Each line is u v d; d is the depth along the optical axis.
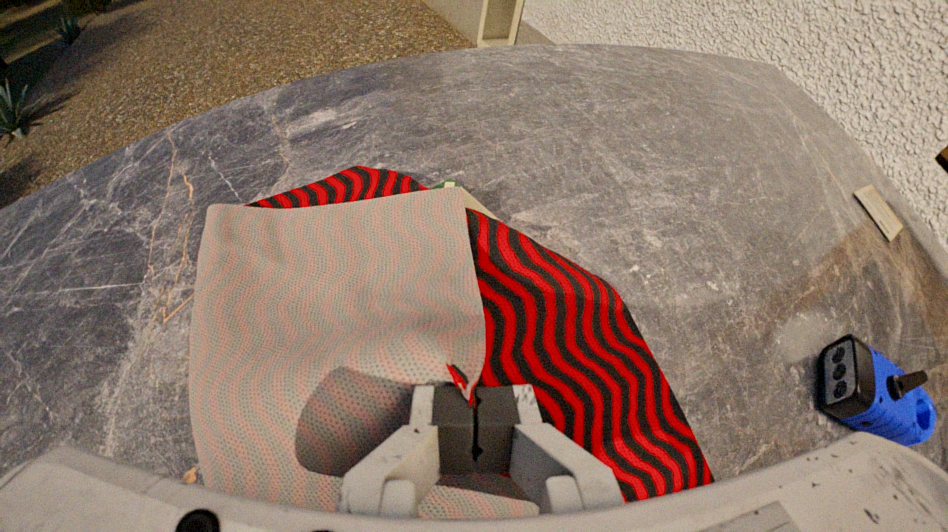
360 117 0.237
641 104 0.301
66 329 0.129
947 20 0.291
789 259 0.230
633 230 0.215
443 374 0.097
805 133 0.381
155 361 0.135
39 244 0.149
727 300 0.199
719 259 0.215
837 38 0.497
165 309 0.149
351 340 0.121
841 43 0.494
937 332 0.229
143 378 0.129
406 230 0.179
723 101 0.354
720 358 0.178
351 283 0.164
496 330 0.165
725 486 0.050
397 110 0.245
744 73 0.445
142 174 0.191
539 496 0.077
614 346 0.171
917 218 0.369
